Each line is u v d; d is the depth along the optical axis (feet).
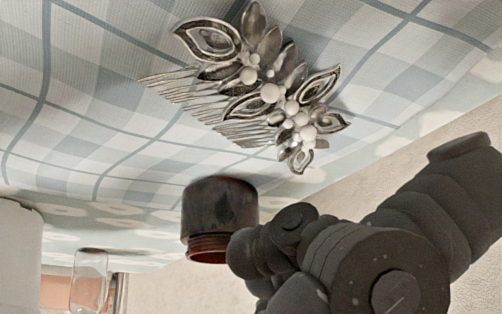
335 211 1.051
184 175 0.748
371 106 0.545
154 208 0.929
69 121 0.556
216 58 0.380
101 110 0.529
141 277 2.432
